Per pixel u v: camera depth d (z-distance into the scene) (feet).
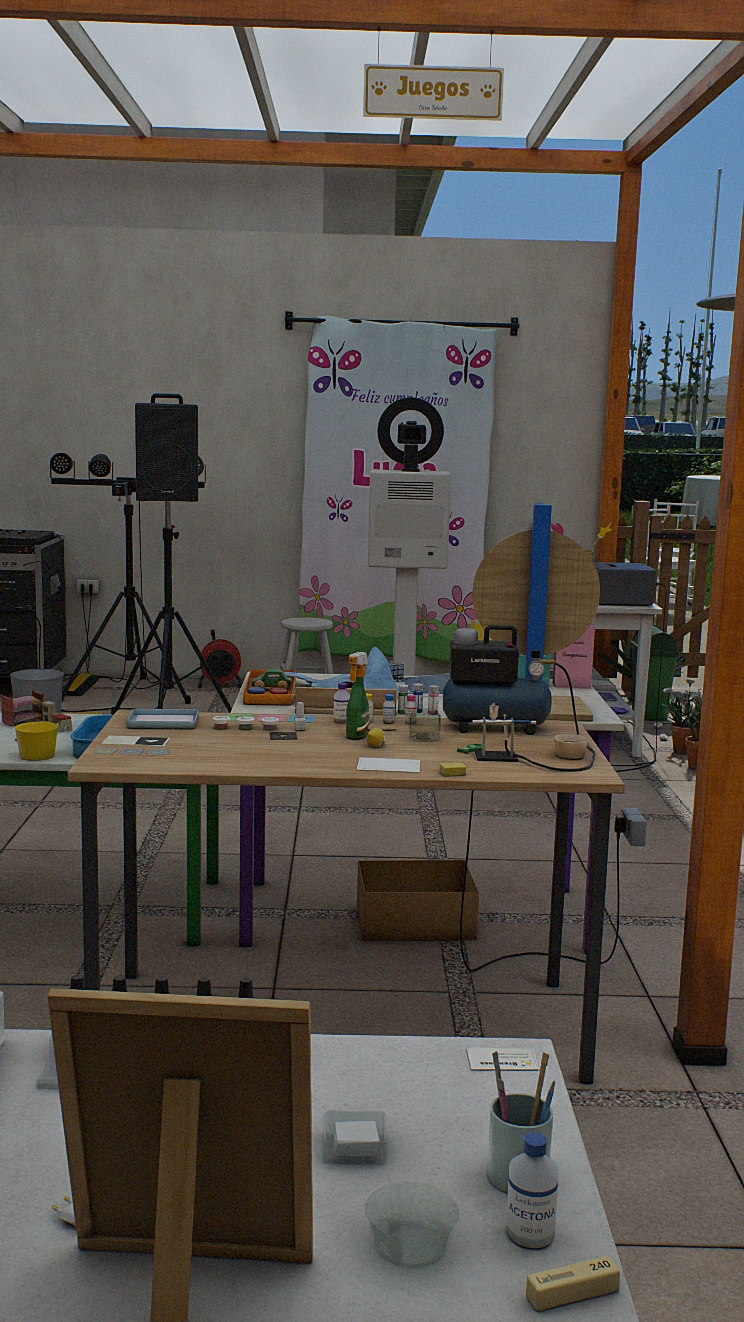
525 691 10.763
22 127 22.756
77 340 23.308
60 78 19.864
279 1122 3.948
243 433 23.670
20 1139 4.862
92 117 22.473
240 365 23.422
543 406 23.621
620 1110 9.645
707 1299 7.622
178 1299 3.815
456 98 14.542
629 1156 9.052
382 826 16.060
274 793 17.326
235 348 23.360
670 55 17.742
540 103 20.597
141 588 23.048
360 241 23.004
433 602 24.009
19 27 17.254
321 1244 4.297
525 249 23.059
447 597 23.996
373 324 22.943
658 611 19.059
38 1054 5.494
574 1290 4.038
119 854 14.823
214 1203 4.122
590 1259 4.260
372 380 23.231
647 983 11.811
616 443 23.349
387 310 23.250
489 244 23.035
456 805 17.010
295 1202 4.077
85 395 23.506
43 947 12.247
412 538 18.115
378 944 12.509
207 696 23.036
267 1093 3.899
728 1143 9.252
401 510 18.027
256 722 10.987
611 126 22.099
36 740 11.872
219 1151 4.019
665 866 14.907
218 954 12.188
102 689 23.410
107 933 12.618
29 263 23.031
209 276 23.102
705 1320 7.447
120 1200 4.145
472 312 23.271
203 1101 3.931
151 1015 3.793
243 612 24.348
